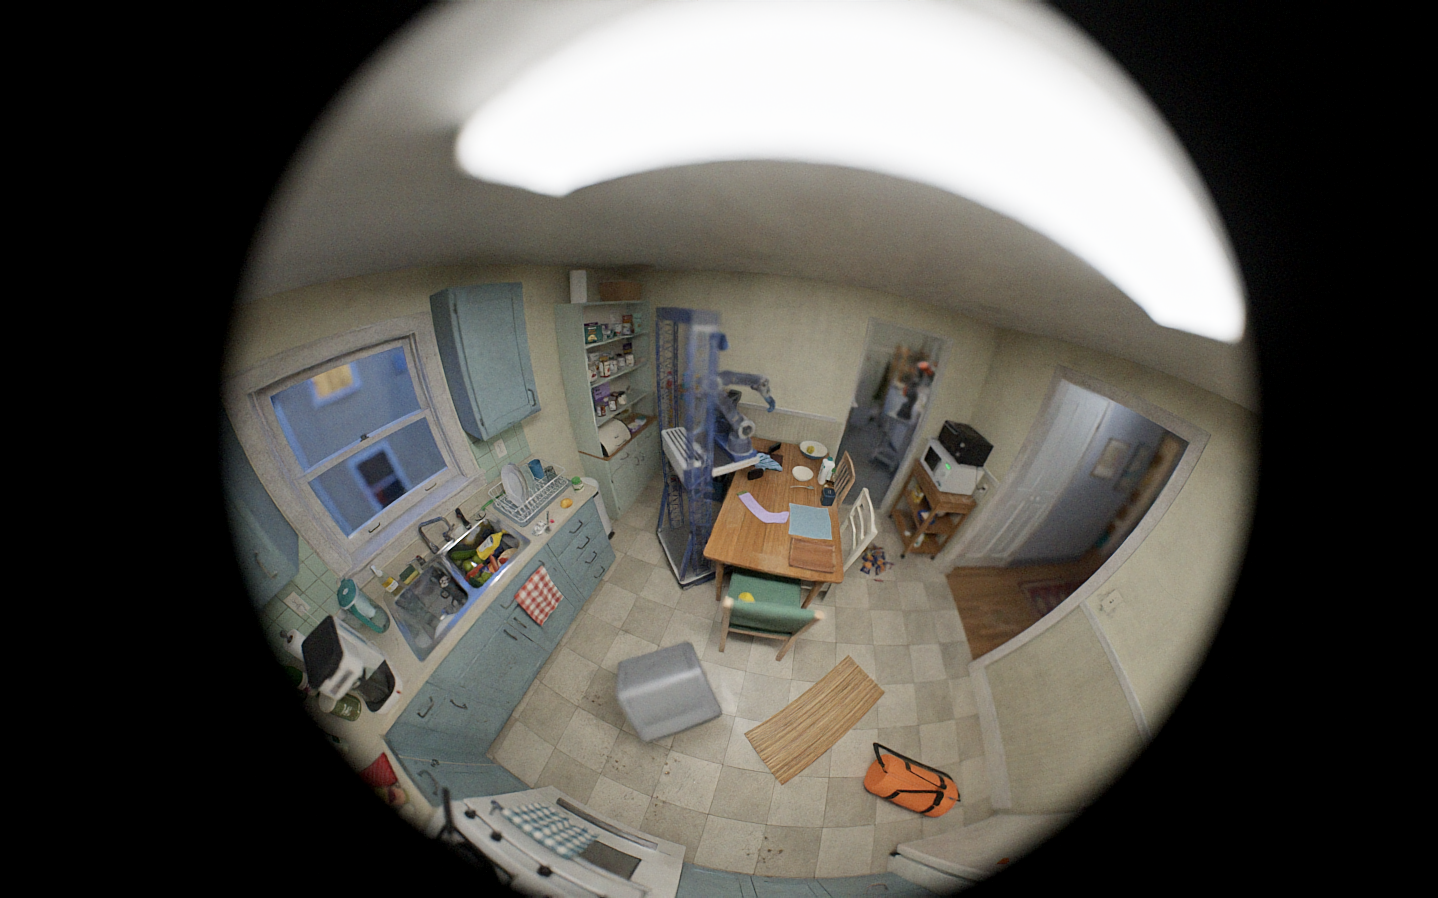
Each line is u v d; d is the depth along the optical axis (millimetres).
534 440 1484
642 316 2197
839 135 165
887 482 3136
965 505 1622
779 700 1005
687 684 625
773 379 2244
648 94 116
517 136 121
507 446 1257
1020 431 1263
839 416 2248
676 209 581
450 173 158
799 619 867
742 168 352
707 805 416
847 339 1948
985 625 1219
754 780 560
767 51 73
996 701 586
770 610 870
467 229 396
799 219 602
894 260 803
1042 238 229
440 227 312
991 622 1224
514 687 637
